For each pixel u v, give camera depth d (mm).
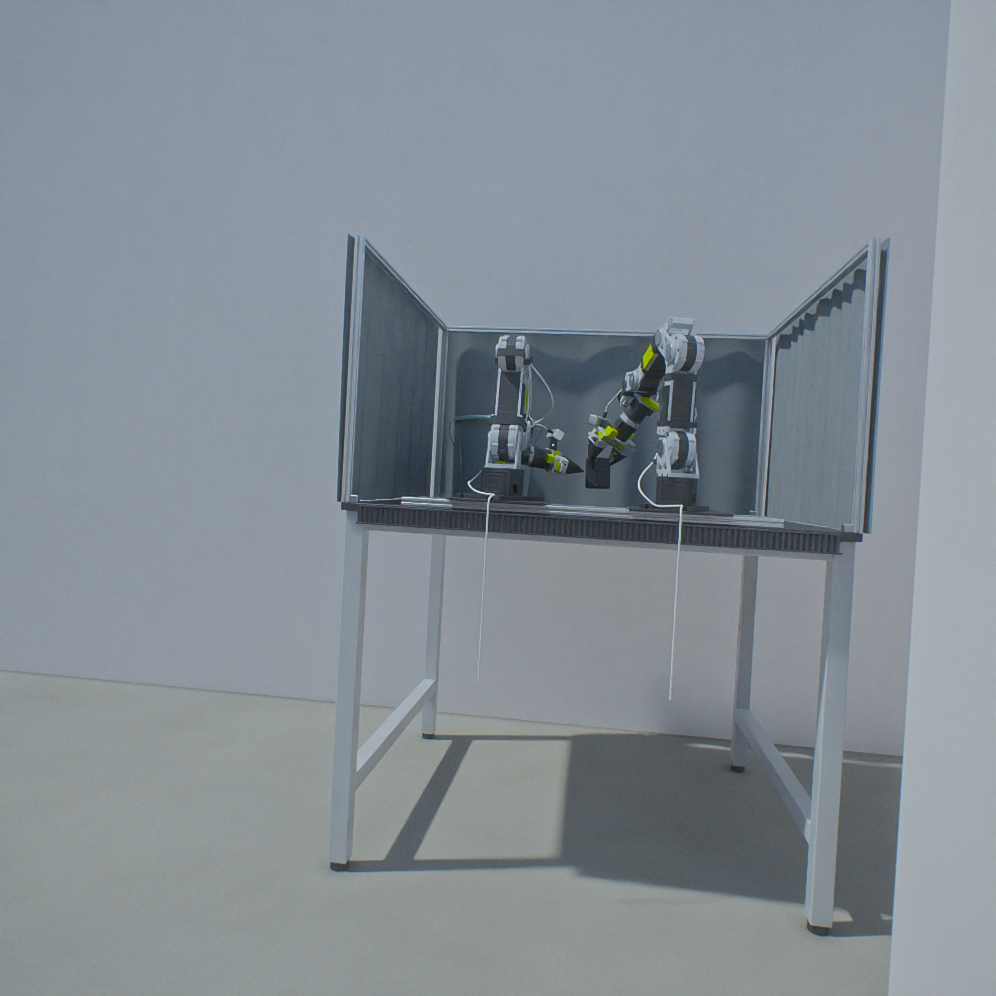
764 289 2771
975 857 1093
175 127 3065
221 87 3038
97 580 3123
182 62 3059
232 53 3031
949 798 1177
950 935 1151
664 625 2826
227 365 3043
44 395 3149
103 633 3121
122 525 3107
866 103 2721
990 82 1177
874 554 2728
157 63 3073
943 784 1199
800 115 2751
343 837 1712
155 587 3090
